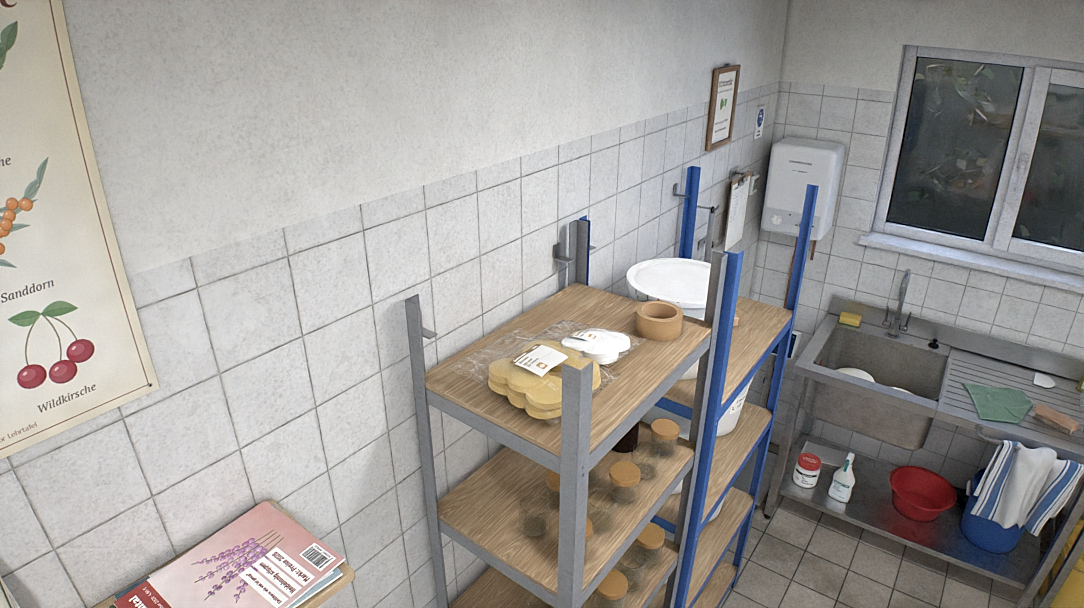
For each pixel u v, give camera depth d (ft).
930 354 8.389
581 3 4.612
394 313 3.846
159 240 2.602
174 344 2.764
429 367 4.238
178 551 2.999
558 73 4.596
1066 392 7.253
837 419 8.204
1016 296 7.749
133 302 2.555
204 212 2.737
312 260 3.268
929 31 7.488
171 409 2.819
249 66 2.735
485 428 3.646
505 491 4.581
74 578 2.572
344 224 3.377
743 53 7.523
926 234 8.573
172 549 2.968
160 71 2.431
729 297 4.477
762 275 10.140
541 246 4.979
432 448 4.298
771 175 8.784
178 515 2.960
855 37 8.106
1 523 2.274
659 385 3.910
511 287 4.784
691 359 4.290
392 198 3.606
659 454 4.930
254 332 3.091
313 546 3.033
